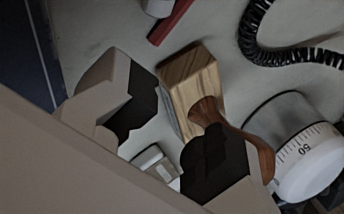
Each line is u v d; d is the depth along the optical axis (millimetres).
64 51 246
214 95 303
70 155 86
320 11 342
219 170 144
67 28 238
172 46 286
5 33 200
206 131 157
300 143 361
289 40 346
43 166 81
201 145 157
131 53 272
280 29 331
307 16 338
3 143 78
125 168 95
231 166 143
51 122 89
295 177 359
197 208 104
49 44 216
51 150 84
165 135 343
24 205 74
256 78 356
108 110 116
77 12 234
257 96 374
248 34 300
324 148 357
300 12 330
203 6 277
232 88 348
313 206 595
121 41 262
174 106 291
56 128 89
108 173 90
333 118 478
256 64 332
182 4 259
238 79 345
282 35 337
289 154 362
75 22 238
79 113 108
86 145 92
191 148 158
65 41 242
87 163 88
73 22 237
